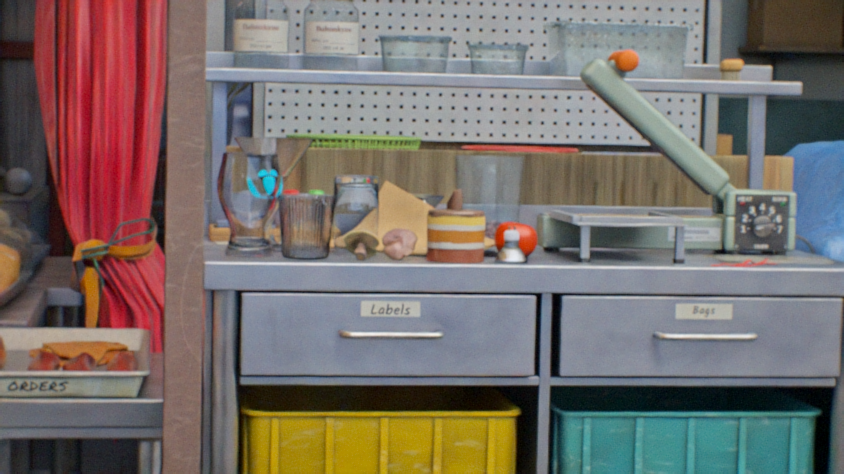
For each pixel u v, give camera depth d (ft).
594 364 9.183
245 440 9.225
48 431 8.916
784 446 9.509
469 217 9.118
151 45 12.120
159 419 8.967
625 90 9.973
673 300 9.215
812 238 11.847
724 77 10.585
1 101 26.601
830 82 28.569
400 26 14.335
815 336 9.326
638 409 10.918
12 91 26.612
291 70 10.116
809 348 9.326
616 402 10.899
